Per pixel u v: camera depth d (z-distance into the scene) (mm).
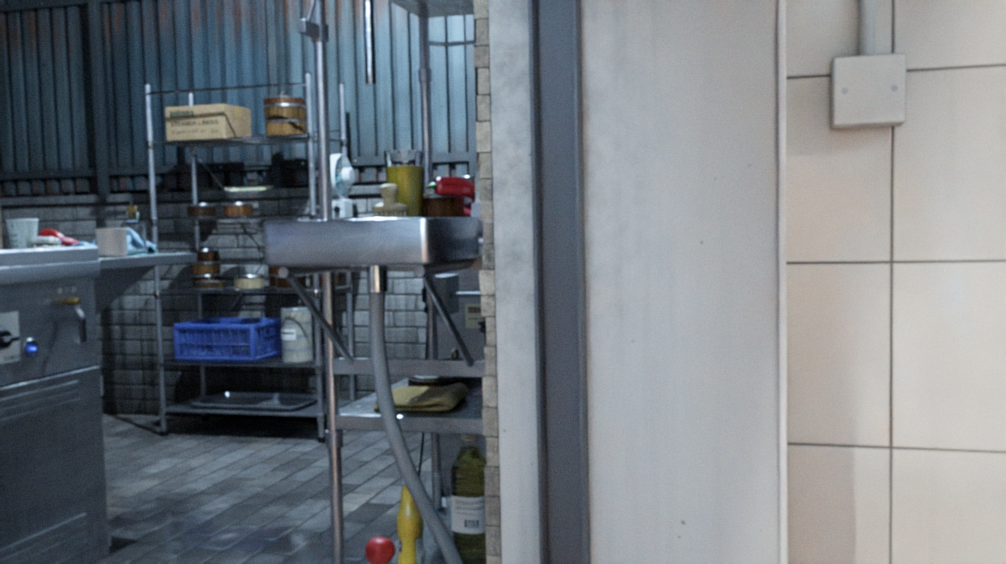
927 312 1282
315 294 4047
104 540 2459
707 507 1198
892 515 1313
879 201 1288
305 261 1550
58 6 4865
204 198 4588
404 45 4405
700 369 1188
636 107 1186
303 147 4575
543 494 1227
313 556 2695
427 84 2365
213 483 3490
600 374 1222
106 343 4817
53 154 4951
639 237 1197
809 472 1337
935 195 1269
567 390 1231
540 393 1213
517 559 1270
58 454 2302
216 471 3658
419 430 1814
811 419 1331
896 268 1288
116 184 4879
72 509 2348
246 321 4491
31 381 2222
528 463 1256
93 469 2420
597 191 1206
